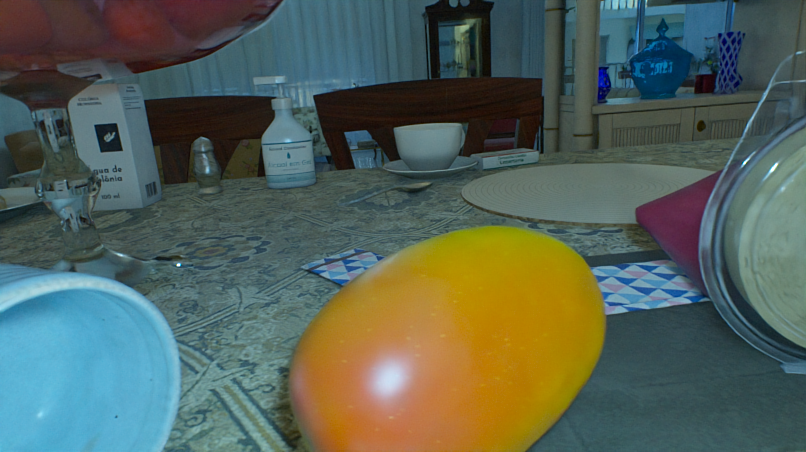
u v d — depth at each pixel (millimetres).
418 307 155
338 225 548
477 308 158
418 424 141
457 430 146
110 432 205
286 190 764
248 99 1069
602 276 345
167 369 200
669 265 355
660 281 330
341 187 756
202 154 759
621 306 304
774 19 2054
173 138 1082
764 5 2097
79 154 689
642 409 215
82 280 167
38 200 729
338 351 148
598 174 697
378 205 626
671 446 193
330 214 599
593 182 649
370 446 139
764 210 210
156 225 606
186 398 251
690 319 288
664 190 582
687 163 749
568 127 2188
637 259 383
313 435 148
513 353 157
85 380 226
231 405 243
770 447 189
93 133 680
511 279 168
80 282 166
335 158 1066
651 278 336
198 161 760
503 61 7267
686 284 323
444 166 752
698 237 272
